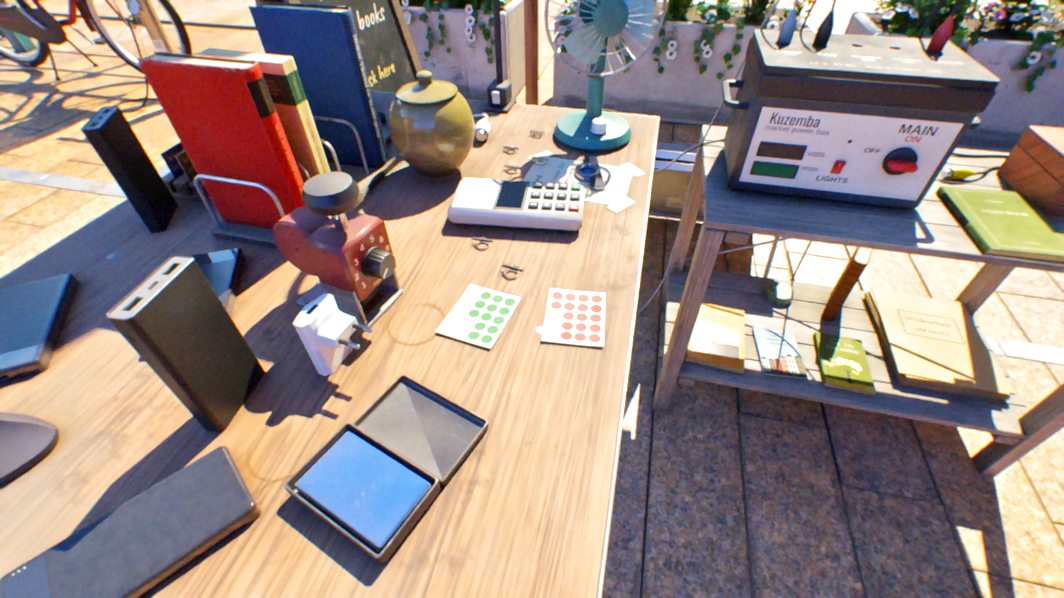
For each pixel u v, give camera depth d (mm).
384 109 878
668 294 1346
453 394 421
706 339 1202
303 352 456
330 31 572
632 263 551
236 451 382
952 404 1078
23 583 301
